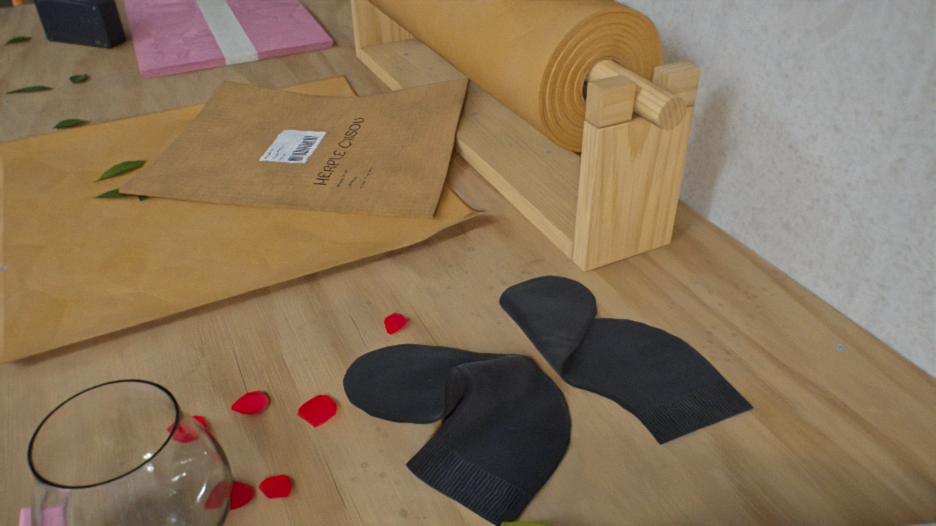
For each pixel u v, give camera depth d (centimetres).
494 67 61.9
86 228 67.7
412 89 86.6
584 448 46.0
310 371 52.0
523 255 63.0
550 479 44.1
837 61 50.9
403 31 101.4
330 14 117.9
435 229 65.4
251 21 112.0
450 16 67.7
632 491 43.4
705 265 61.3
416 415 48.1
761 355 52.5
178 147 79.7
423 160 75.2
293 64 100.3
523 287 58.7
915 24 45.2
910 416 47.6
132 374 52.1
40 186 74.0
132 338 55.2
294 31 107.9
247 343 54.5
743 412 48.2
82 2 104.0
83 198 71.9
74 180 75.0
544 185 68.8
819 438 46.3
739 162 62.0
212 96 88.0
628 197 58.3
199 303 57.1
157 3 120.4
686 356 52.2
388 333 54.9
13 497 43.8
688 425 47.0
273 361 52.9
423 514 42.3
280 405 49.4
